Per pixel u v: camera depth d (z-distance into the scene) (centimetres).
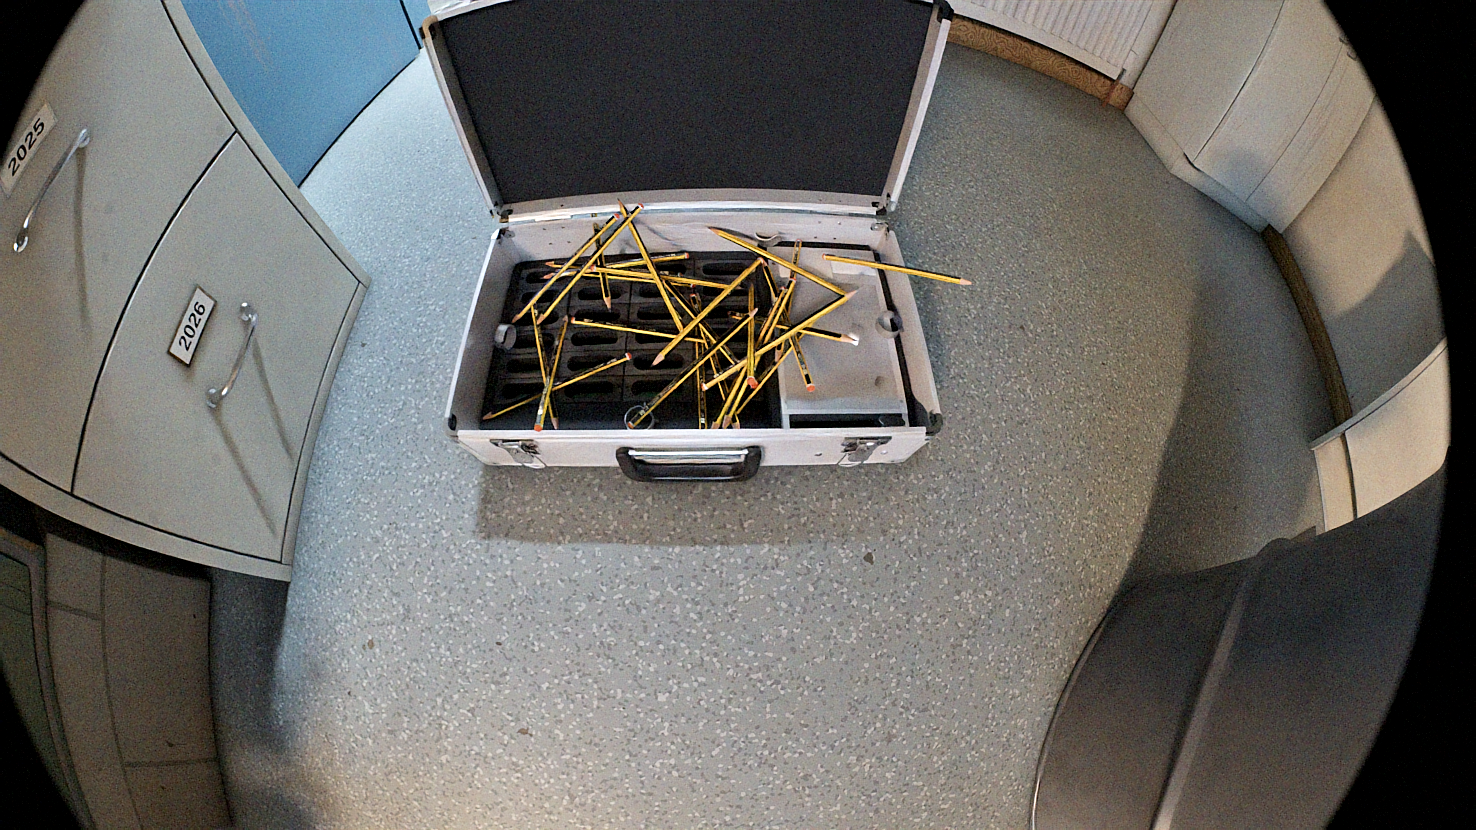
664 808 34.5
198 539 27.6
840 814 33.6
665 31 31.2
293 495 44.3
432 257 60.0
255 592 40.9
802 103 37.8
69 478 10.4
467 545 44.6
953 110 74.5
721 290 52.5
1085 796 23.9
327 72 66.0
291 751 32.8
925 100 33.9
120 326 16.9
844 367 44.6
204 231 26.2
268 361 39.7
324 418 50.5
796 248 49.5
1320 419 46.0
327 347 50.8
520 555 44.3
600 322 48.6
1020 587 41.5
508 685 39.2
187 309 25.8
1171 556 40.6
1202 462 45.2
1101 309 55.5
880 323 46.5
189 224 23.7
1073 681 35.8
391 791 33.0
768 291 48.3
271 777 30.3
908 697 38.1
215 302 29.8
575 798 34.7
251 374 36.9
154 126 13.9
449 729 36.9
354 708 36.7
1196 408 48.7
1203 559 39.5
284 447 43.0
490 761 35.8
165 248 21.1
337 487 46.9
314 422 48.9
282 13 42.7
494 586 43.1
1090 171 70.4
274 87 52.8
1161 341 53.5
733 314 49.5
